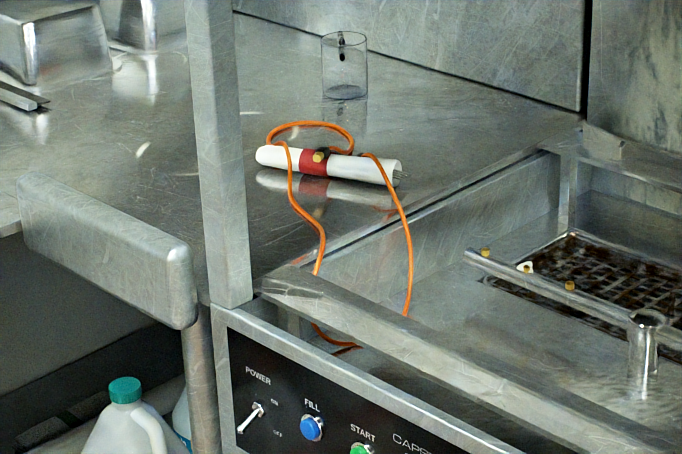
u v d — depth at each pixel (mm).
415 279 1664
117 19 2154
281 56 2107
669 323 1587
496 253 1726
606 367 1484
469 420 1404
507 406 1248
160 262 1425
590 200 1852
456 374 1298
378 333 1364
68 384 2442
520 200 1772
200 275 1489
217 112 1325
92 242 1512
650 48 1736
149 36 2125
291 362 1370
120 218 1484
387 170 1653
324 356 1338
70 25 2019
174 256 1417
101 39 2058
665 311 1611
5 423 2340
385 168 1655
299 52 2121
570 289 1520
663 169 1693
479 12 1926
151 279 1450
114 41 2174
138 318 2655
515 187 1756
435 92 1951
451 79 1995
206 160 1357
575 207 1834
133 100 1963
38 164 1771
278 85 1997
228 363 1454
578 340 1535
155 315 1469
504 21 1899
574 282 1680
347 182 1690
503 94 1935
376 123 1856
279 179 1705
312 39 2174
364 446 1325
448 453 1242
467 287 1651
